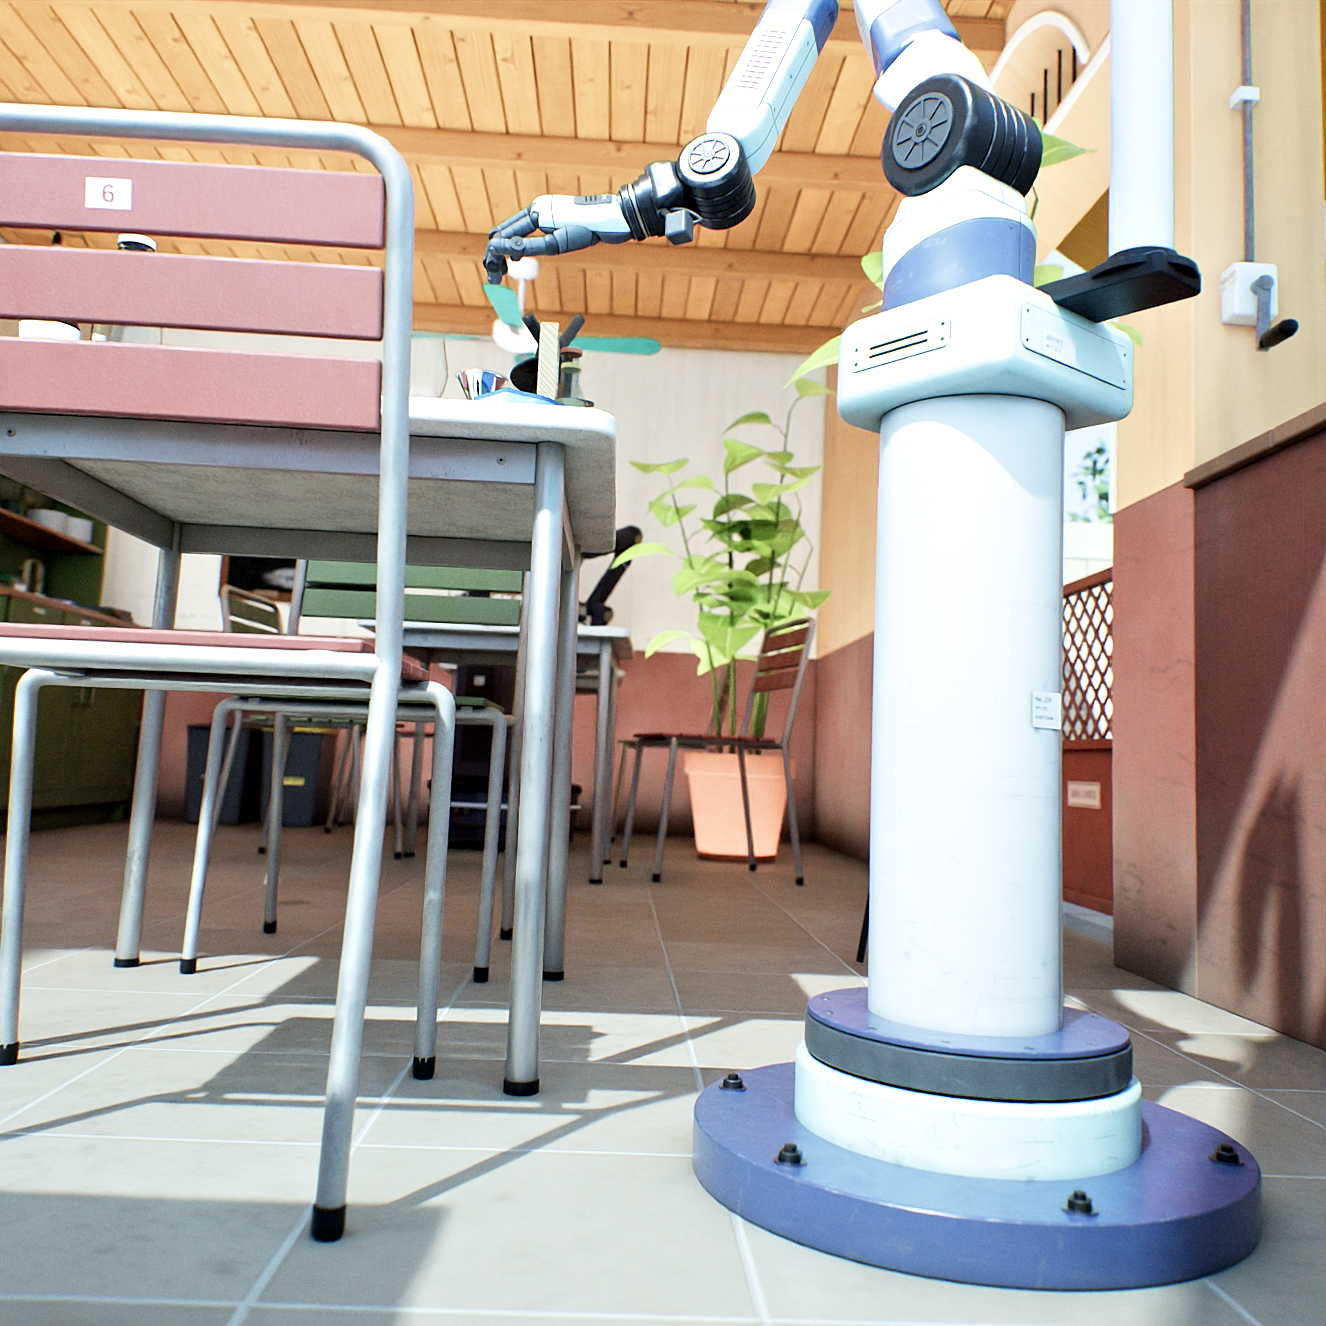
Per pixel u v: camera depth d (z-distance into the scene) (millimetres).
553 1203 988
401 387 979
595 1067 1425
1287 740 1850
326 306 974
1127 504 2471
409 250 972
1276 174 2270
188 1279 817
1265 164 2271
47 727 4647
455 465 1387
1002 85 3587
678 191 1268
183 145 4232
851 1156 994
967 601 1075
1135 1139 1020
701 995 1890
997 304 1040
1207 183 2262
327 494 1737
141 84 4036
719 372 6284
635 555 4837
